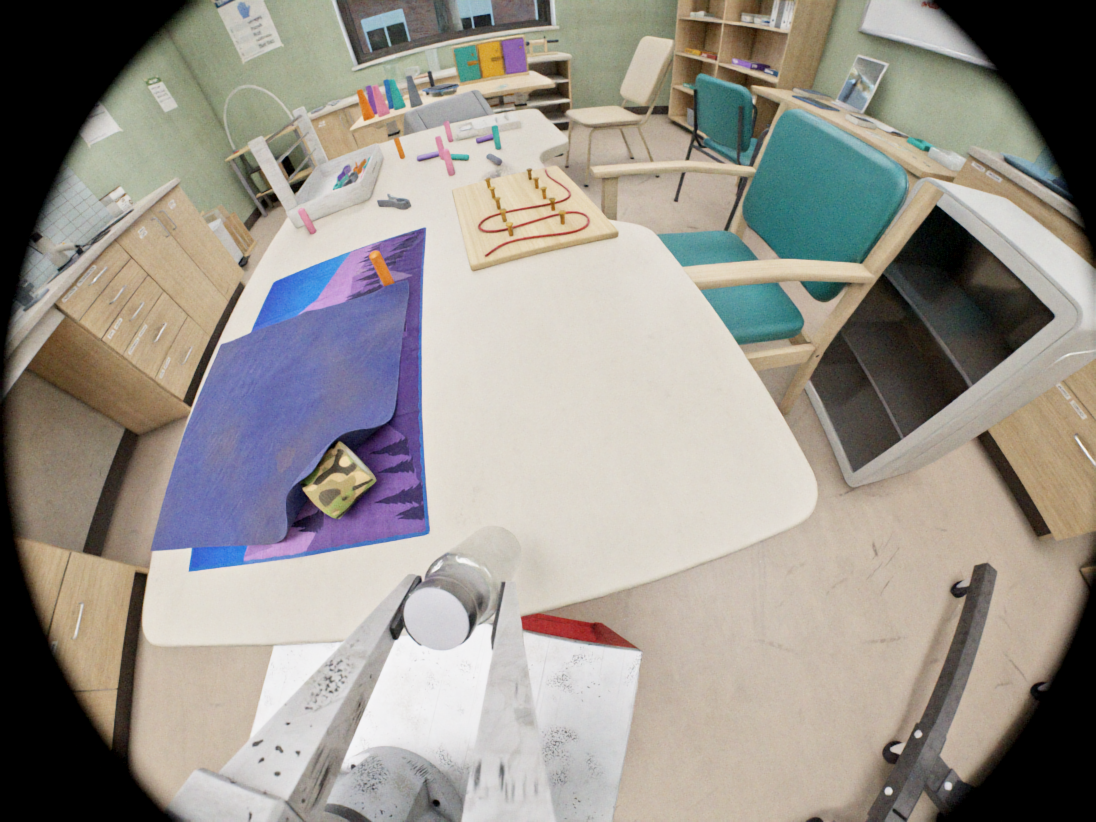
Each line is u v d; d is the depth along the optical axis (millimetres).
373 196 666
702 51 2219
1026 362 405
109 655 675
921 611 777
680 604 917
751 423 316
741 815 582
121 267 1000
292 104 2292
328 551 277
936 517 923
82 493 999
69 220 961
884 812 438
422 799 178
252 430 352
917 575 838
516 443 323
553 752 220
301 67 2055
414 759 209
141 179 1404
